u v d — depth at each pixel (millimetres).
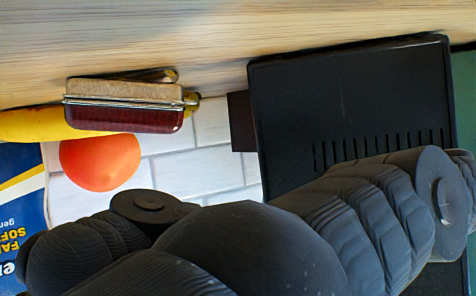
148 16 77
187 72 199
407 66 158
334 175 58
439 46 156
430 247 55
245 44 130
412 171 58
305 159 168
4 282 359
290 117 168
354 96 163
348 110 164
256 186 722
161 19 81
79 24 76
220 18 87
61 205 591
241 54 155
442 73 156
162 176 653
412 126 160
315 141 167
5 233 363
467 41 228
